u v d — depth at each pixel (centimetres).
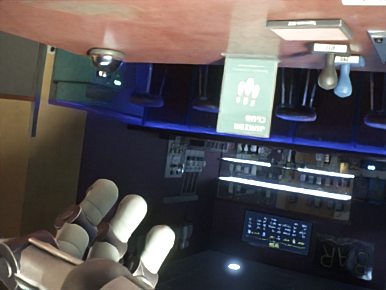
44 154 417.6
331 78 70.1
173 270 607.0
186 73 522.0
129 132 528.4
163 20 71.4
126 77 512.3
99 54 103.8
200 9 62.7
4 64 428.6
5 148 418.5
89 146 471.0
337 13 55.9
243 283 584.7
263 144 438.1
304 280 629.4
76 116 449.4
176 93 526.9
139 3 63.4
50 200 430.0
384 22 56.4
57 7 70.5
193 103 429.3
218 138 462.8
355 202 602.7
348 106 427.8
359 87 423.1
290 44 76.2
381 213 618.5
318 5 53.9
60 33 91.6
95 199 20.2
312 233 665.8
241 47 84.0
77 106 448.2
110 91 423.8
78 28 84.9
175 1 60.4
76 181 459.2
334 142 432.3
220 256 714.3
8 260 14.3
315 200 653.5
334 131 433.0
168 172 610.1
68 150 444.7
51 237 15.3
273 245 694.1
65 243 18.1
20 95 412.8
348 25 60.2
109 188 20.8
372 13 53.7
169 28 76.4
